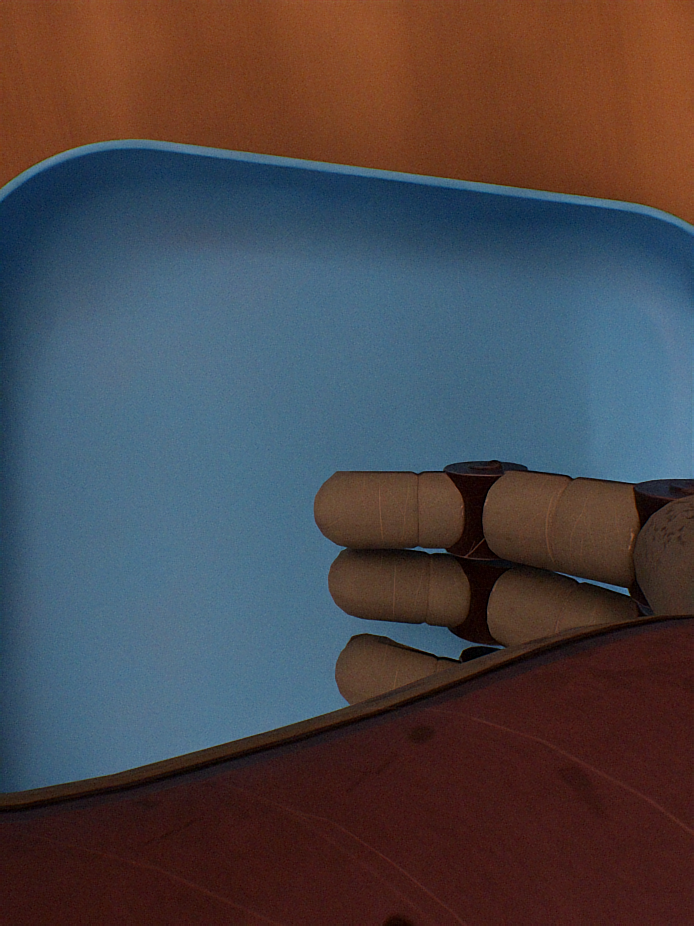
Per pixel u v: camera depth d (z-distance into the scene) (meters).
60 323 0.160
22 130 0.157
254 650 0.173
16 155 0.157
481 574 0.120
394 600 0.122
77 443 0.163
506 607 0.116
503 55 0.165
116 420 0.163
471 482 0.111
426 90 0.164
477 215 0.157
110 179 0.148
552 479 0.104
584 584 0.111
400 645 0.125
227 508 0.168
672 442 0.176
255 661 0.174
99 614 0.168
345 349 0.167
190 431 0.165
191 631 0.171
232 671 0.173
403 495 0.113
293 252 0.163
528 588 0.115
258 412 0.166
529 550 0.104
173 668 0.172
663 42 0.168
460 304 0.168
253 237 0.161
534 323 0.170
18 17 0.154
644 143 0.170
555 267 0.168
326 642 0.175
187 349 0.163
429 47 0.163
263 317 0.164
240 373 0.165
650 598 0.078
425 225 0.161
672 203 0.172
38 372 0.160
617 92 0.168
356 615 0.126
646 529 0.086
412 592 0.122
